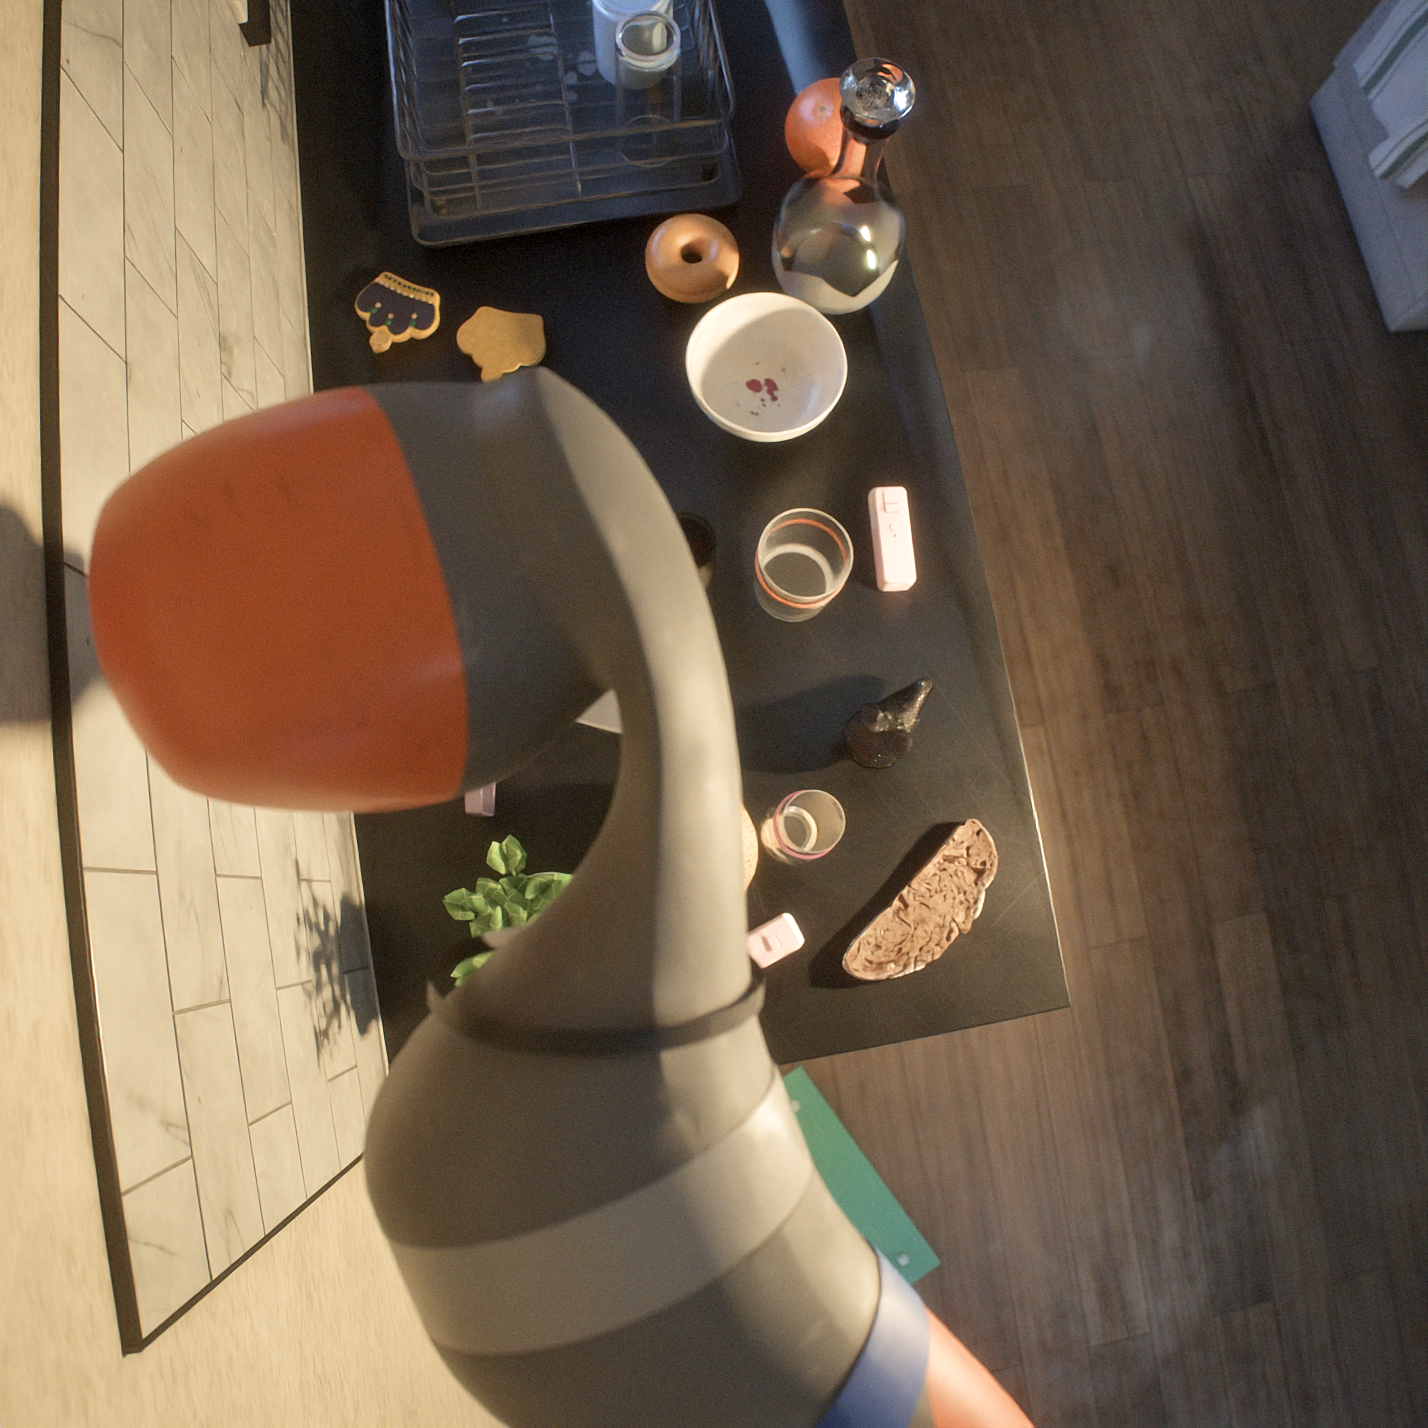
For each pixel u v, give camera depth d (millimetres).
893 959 929
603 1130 267
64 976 447
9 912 413
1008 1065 1830
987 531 1979
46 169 515
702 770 294
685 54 1072
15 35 497
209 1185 532
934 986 939
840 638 983
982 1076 1825
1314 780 1937
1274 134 2163
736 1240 278
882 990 936
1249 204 2129
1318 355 2080
